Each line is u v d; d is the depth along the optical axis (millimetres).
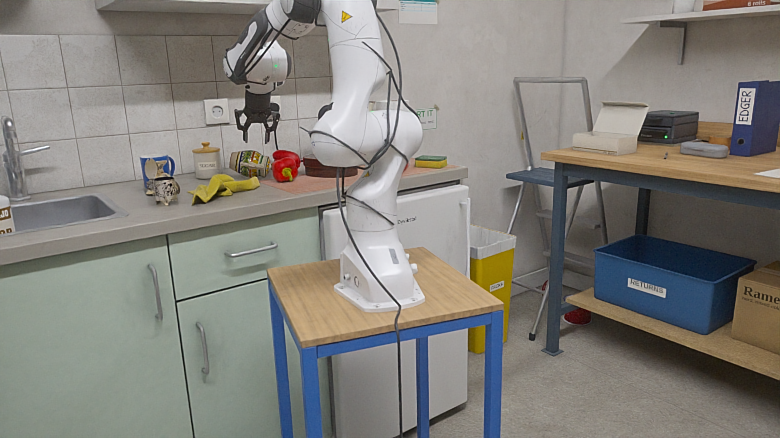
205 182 1788
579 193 2622
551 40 2929
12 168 1573
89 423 1358
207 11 1840
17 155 1581
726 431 1949
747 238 2438
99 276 1308
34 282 1232
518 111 2885
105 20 1725
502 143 2860
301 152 2194
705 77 2459
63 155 1721
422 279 1324
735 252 2487
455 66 2580
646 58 2652
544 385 2257
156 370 1430
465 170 1907
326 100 2215
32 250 1201
